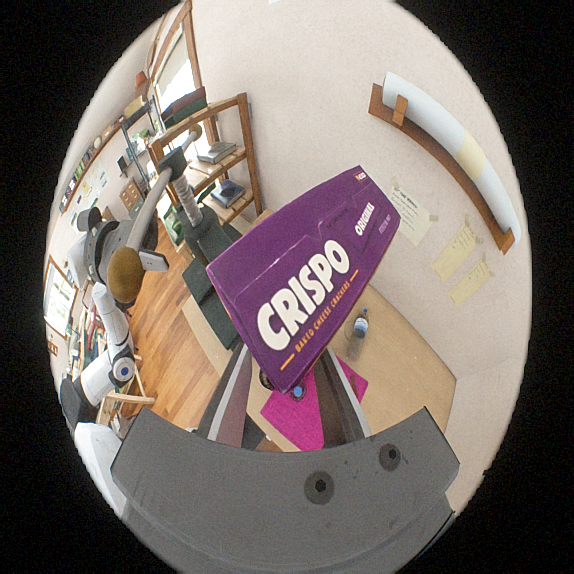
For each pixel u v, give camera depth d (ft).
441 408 1.068
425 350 1.476
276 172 1.884
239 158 1.742
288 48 0.588
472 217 0.439
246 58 0.777
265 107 1.231
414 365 1.426
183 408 3.581
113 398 1.577
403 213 1.038
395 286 1.587
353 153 1.062
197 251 0.941
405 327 1.644
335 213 0.278
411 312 1.562
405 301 1.566
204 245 0.863
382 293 1.837
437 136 0.332
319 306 0.218
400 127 0.589
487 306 0.479
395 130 0.661
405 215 1.031
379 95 0.534
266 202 2.508
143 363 4.014
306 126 1.165
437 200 0.693
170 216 3.288
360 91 0.630
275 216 0.251
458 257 0.713
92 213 0.210
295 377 0.186
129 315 4.705
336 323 0.216
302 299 0.217
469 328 0.783
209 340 1.674
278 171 1.848
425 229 0.924
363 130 0.854
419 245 1.059
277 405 1.394
